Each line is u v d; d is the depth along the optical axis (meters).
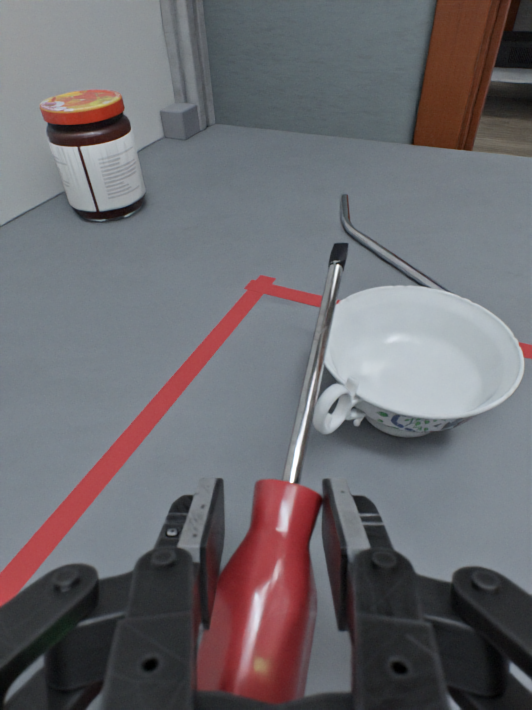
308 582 0.121
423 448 0.244
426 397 0.246
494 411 0.260
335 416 0.209
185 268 0.388
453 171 0.513
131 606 0.084
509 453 0.239
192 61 0.600
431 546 0.206
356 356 0.267
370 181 0.503
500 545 0.204
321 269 0.377
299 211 0.457
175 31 0.590
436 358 0.265
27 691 0.089
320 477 0.234
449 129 0.710
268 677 0.107
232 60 0.815
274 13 0.737
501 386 0.216
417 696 0.061
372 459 0.240
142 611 0.083
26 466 0.247
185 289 0.364
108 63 0.527
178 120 0.618
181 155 0.589
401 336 0.275
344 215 0.430
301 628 0.114
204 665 0.112
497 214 0.434
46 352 0.315
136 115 0.589
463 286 0.351
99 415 0.271
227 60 0.819
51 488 0.236
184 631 0.072
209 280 0.372
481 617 0.082
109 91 0.428
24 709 0.085
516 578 0.194
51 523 0.222
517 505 0.218
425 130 0.727
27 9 0.428
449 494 0.224
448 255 0.384
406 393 0.249
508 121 2.832
